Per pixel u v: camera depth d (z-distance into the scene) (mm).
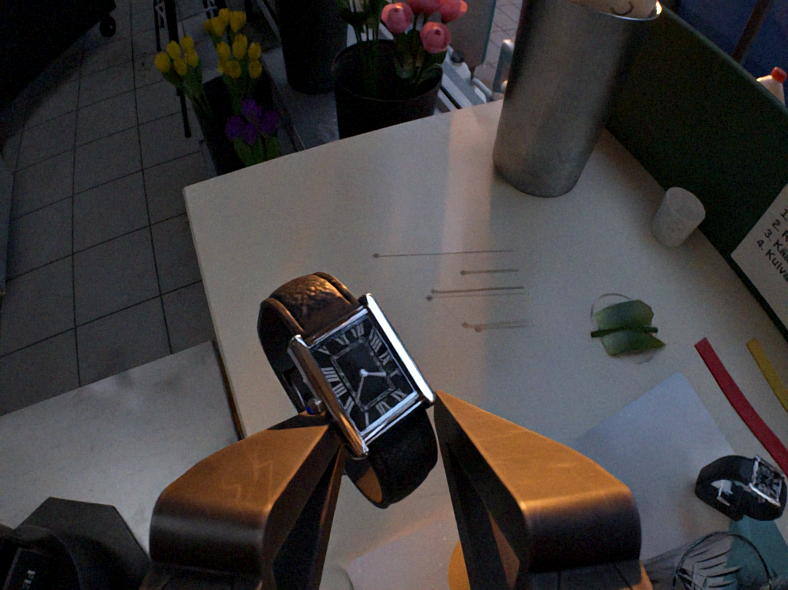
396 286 416
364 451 109
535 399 363
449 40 661
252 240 436
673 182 496
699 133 441
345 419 111
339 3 830
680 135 466
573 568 63
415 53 771
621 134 548
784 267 386
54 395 1168
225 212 454
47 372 1204
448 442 121
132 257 1452
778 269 394
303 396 166
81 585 326
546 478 75
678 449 337
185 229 1528
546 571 63
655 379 377
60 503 423
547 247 451
